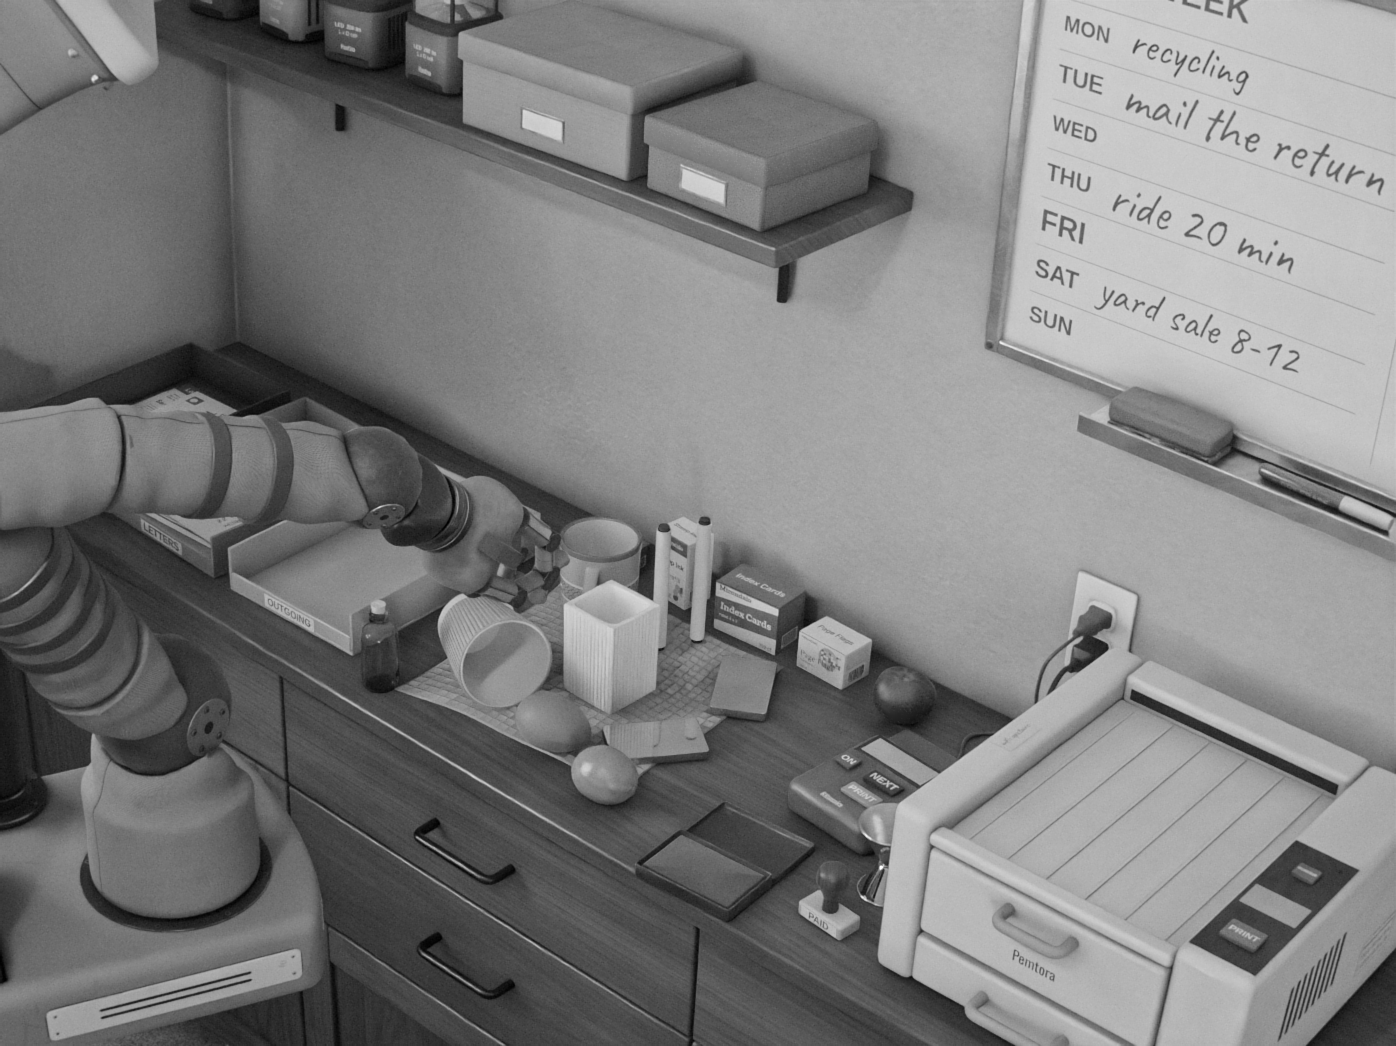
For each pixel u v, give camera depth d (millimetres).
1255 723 2117
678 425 2621
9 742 1931
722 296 2504
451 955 2478
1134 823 2016
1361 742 2157
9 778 1945
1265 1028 1865
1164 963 1843
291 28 2573
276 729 2547
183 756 1794
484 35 2320
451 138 2372
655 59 2279
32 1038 1789
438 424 2908
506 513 1809
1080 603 2321
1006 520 2354
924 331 2336
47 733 2950
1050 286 2199
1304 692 2182
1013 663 2416
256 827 1899
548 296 2688
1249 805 2044
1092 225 2142
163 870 1824
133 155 2872
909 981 2067
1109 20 2047
